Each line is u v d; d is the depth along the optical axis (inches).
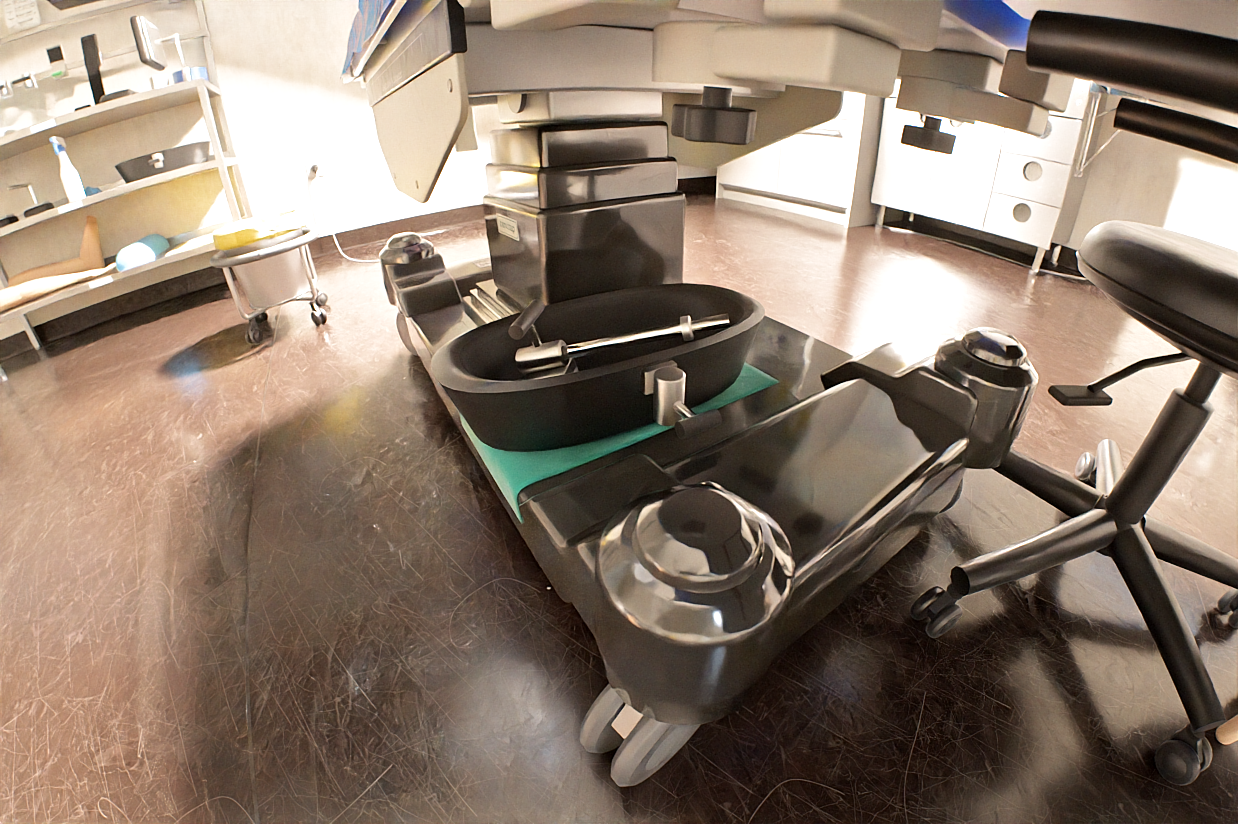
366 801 14.14
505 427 19.19
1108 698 14.31
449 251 80.84
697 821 13.74
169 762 14.04
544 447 20.17
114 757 13.59
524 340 24.13
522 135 23.57
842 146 83.68
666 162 25.84
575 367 23.33
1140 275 11.38
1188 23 3.91
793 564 10.66
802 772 14.79
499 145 26.74
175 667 17.81
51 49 42.83
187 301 72.24
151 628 19.44
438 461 31.45
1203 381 12.80
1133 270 11.68
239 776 14.18
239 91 66.04
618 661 10.99
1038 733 14.05
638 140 24.68
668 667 9.85
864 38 6.45
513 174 25.28
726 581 9.55
